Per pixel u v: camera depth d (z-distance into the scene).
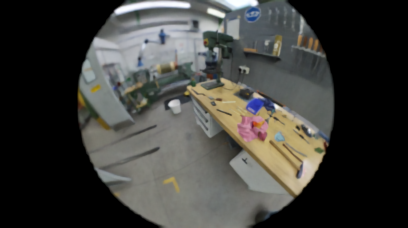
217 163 0.893
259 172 0.326
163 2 1.114
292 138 0.308
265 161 0.259
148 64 2.931
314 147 0.176
